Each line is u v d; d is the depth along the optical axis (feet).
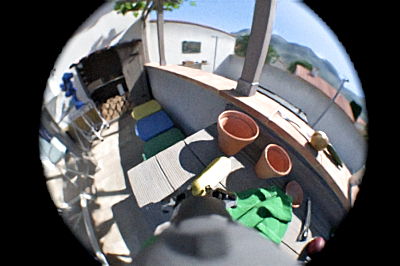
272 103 1.309
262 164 0.819
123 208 2.206
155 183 0.837
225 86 1.542
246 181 0.915
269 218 0.583
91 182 2.367
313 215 0.458
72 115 1.997
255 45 0.801
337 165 0.483
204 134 1.348
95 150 3.584
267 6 0.315
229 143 0.912
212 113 1.935
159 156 1.058
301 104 6.227
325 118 4.428
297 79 5.482
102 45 2.262
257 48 0.810
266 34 0.617
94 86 3.016
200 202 0.278
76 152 1.699
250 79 1.153
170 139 2.565
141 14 2.198
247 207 0.716
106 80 3.993
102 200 2.076
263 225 0.539
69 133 2.948
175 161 1.037
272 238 0.432
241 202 0.755
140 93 5.544
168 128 2.949
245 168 1.023
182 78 2.095
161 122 3.017
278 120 0.977
